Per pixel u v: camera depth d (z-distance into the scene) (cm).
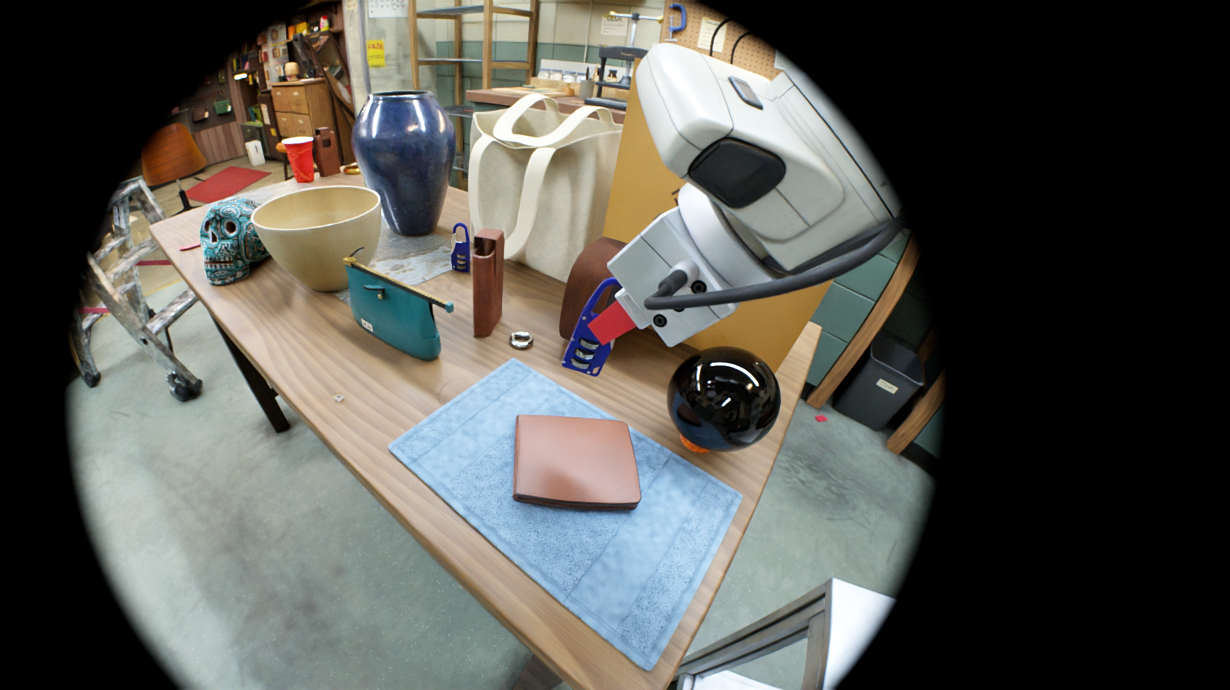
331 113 312.7
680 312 18.6
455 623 92.3
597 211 53.7
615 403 42.7
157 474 116.5
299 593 94.8
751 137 10.9
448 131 60.4
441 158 61.5
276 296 56.2
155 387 145.4
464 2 207.5
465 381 44.3
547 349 49.2
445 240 71.5
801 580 100.5
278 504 112.7
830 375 141.1
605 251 42.0
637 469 33.7
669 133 11.6
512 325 52.7
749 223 13.7
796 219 12.8
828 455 133.8
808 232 13.2
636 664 24.7
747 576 101.9
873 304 117.8
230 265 57.5
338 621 90.8
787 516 115.6
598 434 36.1
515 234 54.8
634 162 42.2
